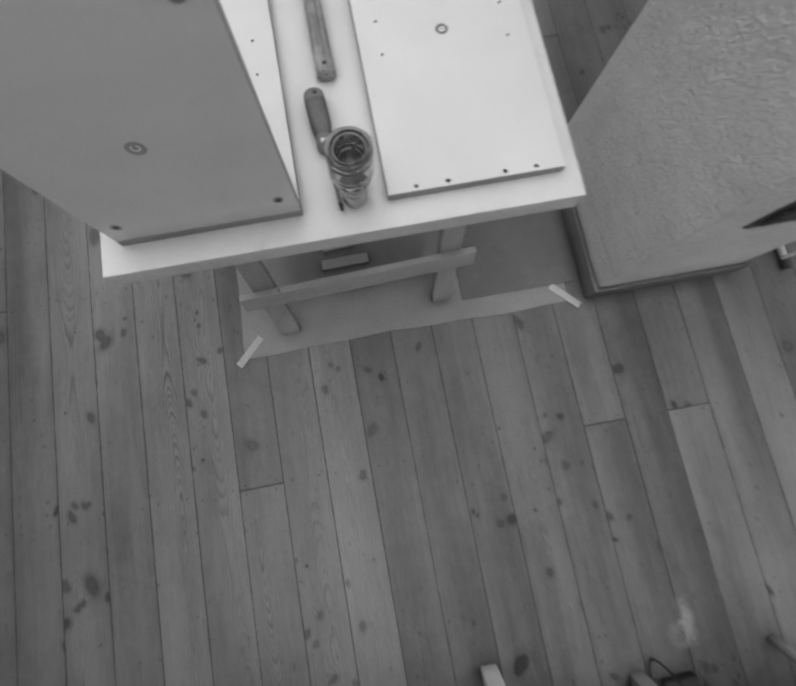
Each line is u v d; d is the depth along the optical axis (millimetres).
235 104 396
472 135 634
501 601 1241
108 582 1250
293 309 1386
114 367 1357
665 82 921
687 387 1345
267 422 1328
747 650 1219
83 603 1241
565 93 1523
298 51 678
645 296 1396
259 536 1271
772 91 704
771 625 1230
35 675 1209
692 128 873
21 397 1342
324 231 626
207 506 1286
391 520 1279
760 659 1215
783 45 674
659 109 951
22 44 304
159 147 434
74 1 283
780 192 753
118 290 1401
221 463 1307
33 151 407
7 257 1421
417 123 638
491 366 1357
